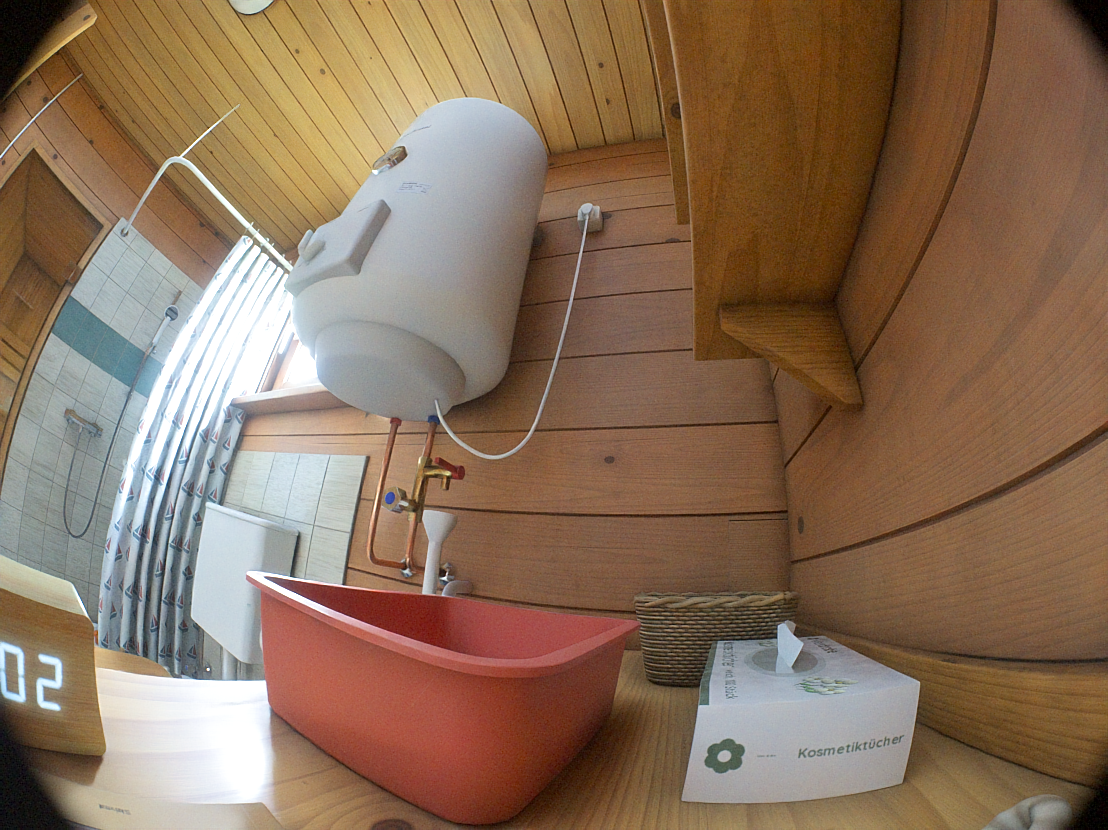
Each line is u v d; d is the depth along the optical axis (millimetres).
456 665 107
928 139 139
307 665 137
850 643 273
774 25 140
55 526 568
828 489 421
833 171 232
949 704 110
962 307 156
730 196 280
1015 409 115
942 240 162
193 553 873
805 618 457
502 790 103
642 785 141
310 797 81
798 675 169
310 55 795
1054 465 84
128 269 983
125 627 517
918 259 198
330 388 644
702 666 343
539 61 949
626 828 101
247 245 1062
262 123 1006
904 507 239
